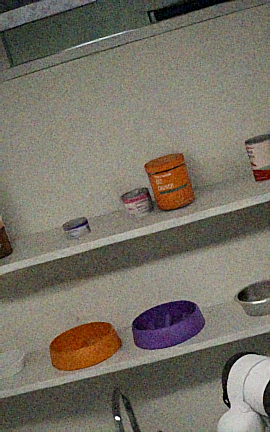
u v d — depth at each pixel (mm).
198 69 2480
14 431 2808
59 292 2675
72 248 2383
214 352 2696
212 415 2751
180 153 2443
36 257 2395
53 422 2790
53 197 2600
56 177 2584
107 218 2546
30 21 1952
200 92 2497
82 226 2444
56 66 2501
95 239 2379
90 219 2592
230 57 2466
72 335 2664
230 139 2526
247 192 2370
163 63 2482
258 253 2607
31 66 2525
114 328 2694
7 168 2586
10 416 2795
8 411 2790
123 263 2639
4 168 2586
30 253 2439
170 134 2532
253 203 2322
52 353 2536
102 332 2659
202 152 2540
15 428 2805
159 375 2726
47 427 2797
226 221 2588
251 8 2428
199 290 2647
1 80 2541
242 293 2550
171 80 2493
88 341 2594
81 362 2488
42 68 2525
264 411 1767
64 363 2505
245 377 1806
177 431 2773
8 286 2680
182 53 2471
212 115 2511
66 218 2614
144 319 2618
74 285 2666
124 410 2764
